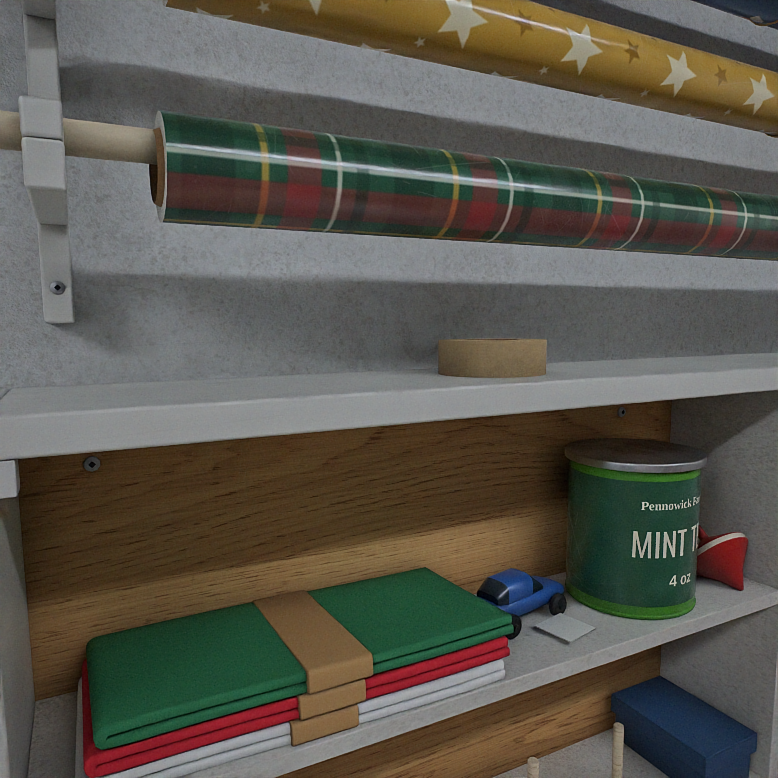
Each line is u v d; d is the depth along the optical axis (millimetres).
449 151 360
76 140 278
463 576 529
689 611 495
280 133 308
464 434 515
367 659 358
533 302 544
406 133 474
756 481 551
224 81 410
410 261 486
